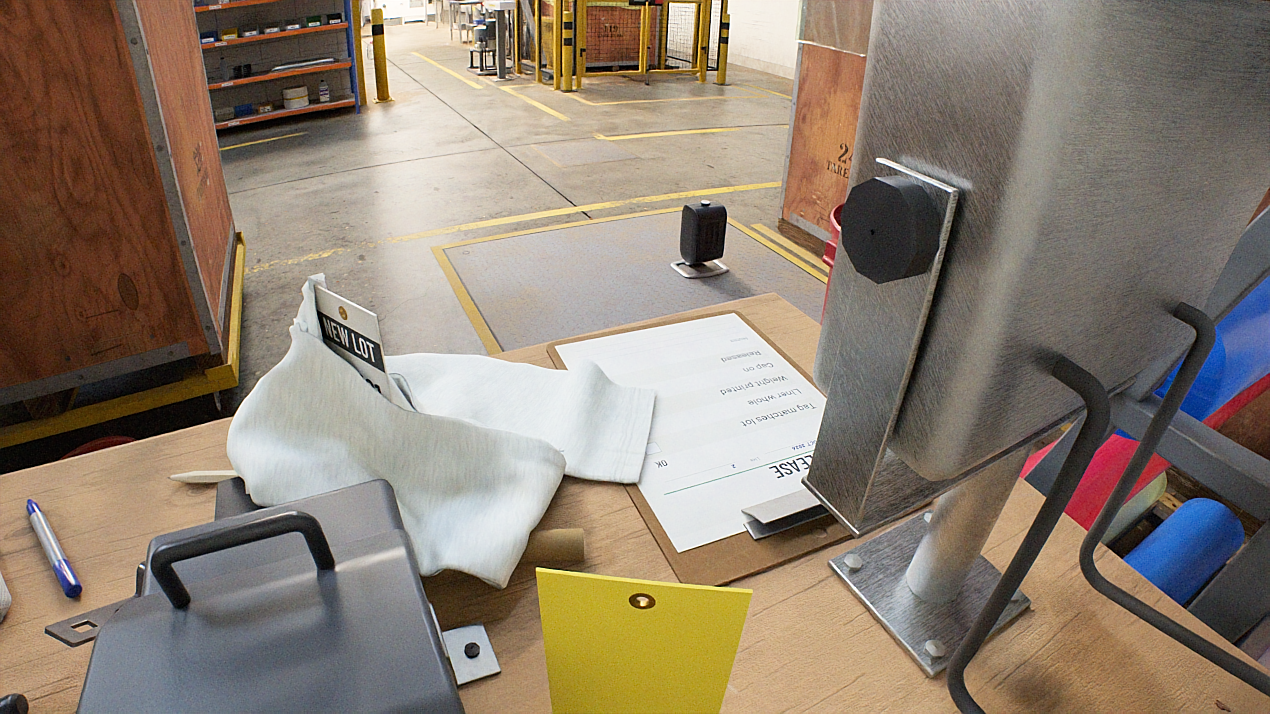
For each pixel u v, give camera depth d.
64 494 0.447
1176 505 1.714
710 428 0.557
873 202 0.203
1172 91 0.179
